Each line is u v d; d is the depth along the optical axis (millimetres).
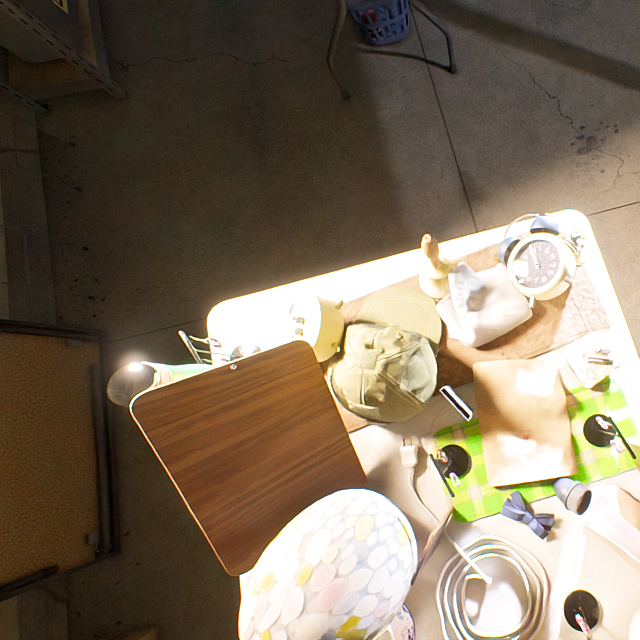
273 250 1471
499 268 645
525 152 1550
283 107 1599
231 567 465
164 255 1469
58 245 1478
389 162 1545
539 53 1645
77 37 1513
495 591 569
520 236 678
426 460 607
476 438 611
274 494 498
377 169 1539
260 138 1570
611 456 604
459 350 637
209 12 1689
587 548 580
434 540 500
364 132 1573
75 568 1153
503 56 1644
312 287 666
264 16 1687
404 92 1611
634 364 636
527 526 587
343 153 1554
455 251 677
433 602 567
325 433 548
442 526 530
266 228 1490
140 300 1434
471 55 1646
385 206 1506
